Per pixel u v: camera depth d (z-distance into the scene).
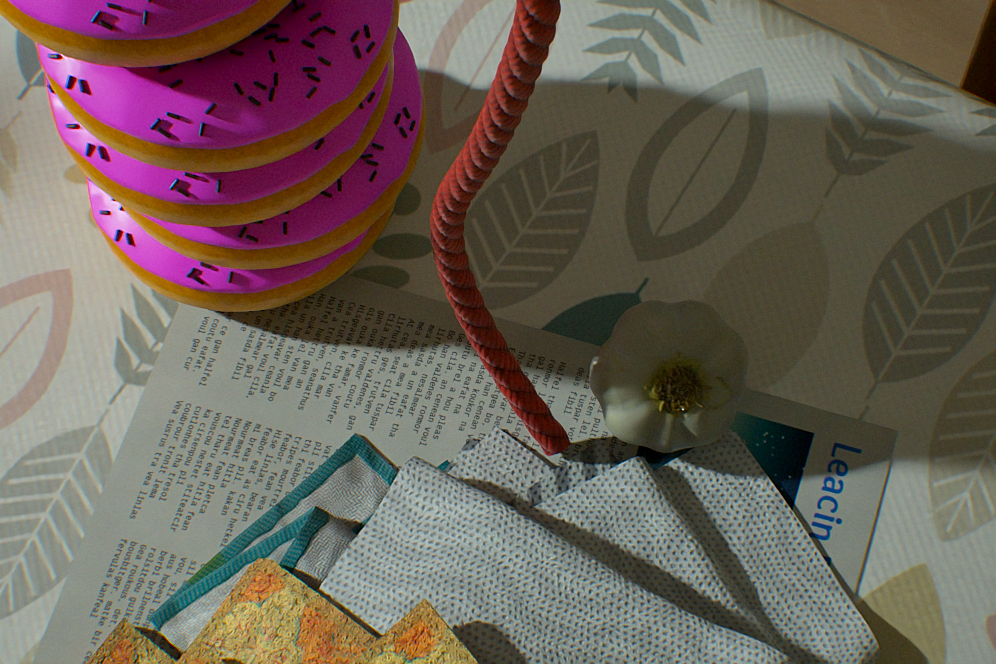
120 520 0.678
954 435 0.686
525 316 0.706
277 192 0.618
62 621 0.665
